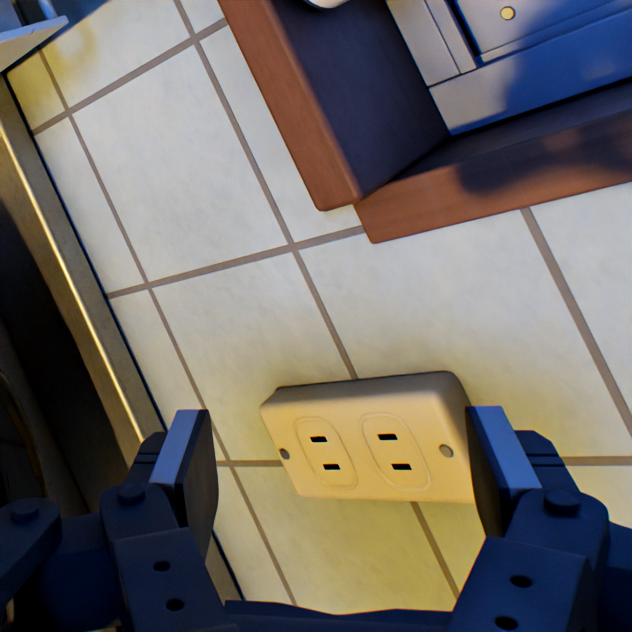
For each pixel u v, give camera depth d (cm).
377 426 33.6
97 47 41.5
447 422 31.4
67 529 15.2
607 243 27.1
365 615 11.4
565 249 28.1
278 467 40.9
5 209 48.0
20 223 47.4
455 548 34.8
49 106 45.5
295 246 36.3
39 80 45.5
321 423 35.7
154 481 15.7
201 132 38.2
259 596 44.8
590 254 27.6
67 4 42.2
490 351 31.1
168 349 44.3
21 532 14.3
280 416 37.3
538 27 32.4
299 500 40.5
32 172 46.3
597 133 26.2
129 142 41.8
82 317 45.7
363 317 34.8
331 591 40.8
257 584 44.6
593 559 11.7
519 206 28.6
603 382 28.5
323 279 35.7
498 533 14.6
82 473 50.3
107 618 14.5
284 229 36.4
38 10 43.9
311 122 30.9
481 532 33.7
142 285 44.3
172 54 38.1
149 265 43.4
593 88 30.7
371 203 32.7
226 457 43.4
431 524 35.3
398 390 32.9
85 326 45.7
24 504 15.0
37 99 46.1
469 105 34.2
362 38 33.6
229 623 10.6
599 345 28.2
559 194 27.6
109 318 46.2
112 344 45.8
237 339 40.4
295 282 36.8
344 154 30.6
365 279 34.2
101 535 14.8
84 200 45.7
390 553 37.4
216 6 35.6
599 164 26.4
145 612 11.0
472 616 10.1
